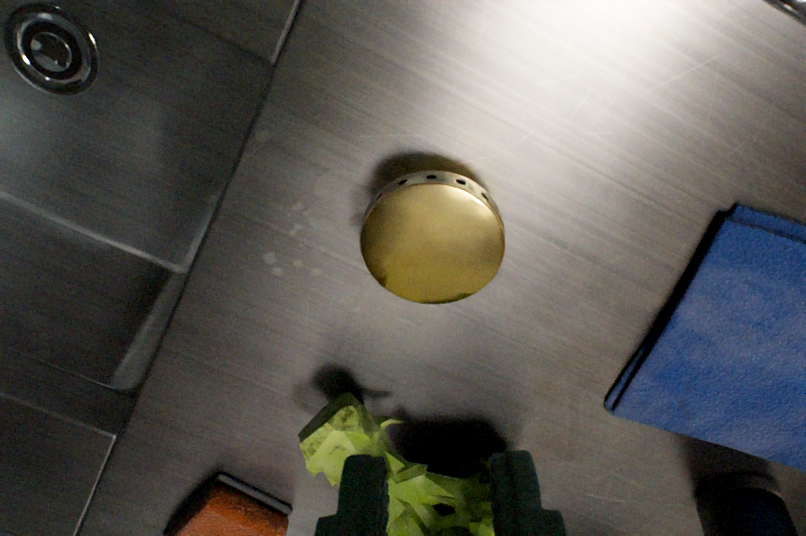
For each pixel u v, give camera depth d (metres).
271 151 0.397
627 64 0.359
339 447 0.446
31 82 0.593
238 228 0.427
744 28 0.346
